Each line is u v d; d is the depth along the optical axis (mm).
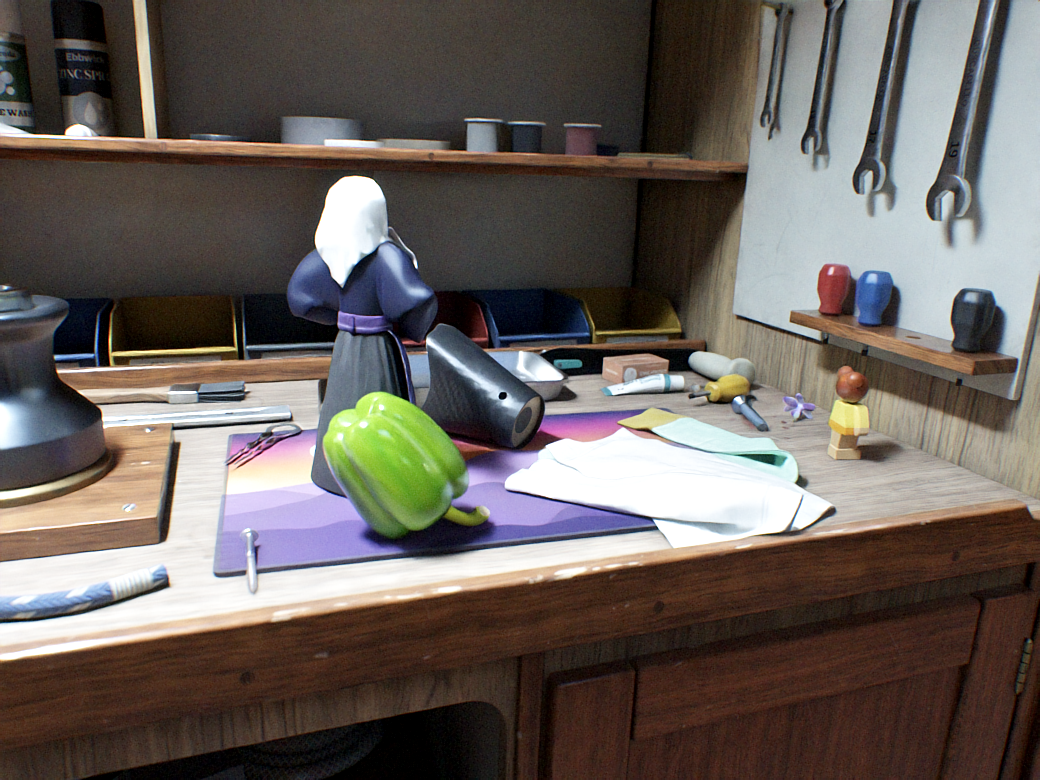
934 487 725
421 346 1083
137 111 1074
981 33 700
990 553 648
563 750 556
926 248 796
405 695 520
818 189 935
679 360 1106
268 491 656
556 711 547
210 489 666
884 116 806
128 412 855
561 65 1250
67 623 471
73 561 542
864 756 678
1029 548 663
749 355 1094
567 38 1242
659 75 1271
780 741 638
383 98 1174
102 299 1086
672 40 1228
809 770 659
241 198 1146
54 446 583
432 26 1170
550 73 1247
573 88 1266
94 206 1086
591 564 525
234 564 537
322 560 547
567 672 554
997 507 641
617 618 537
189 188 1120
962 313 711
